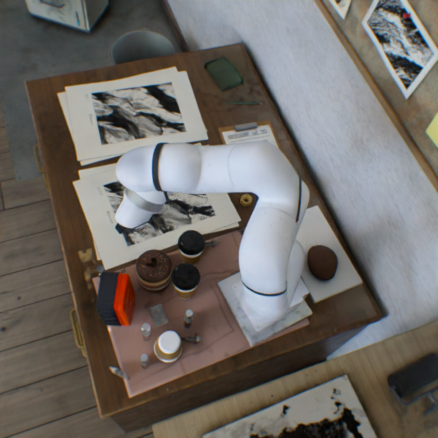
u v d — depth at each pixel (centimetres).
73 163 133.7
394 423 85.7
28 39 238.9
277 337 115.6
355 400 85.0
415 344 93.1
